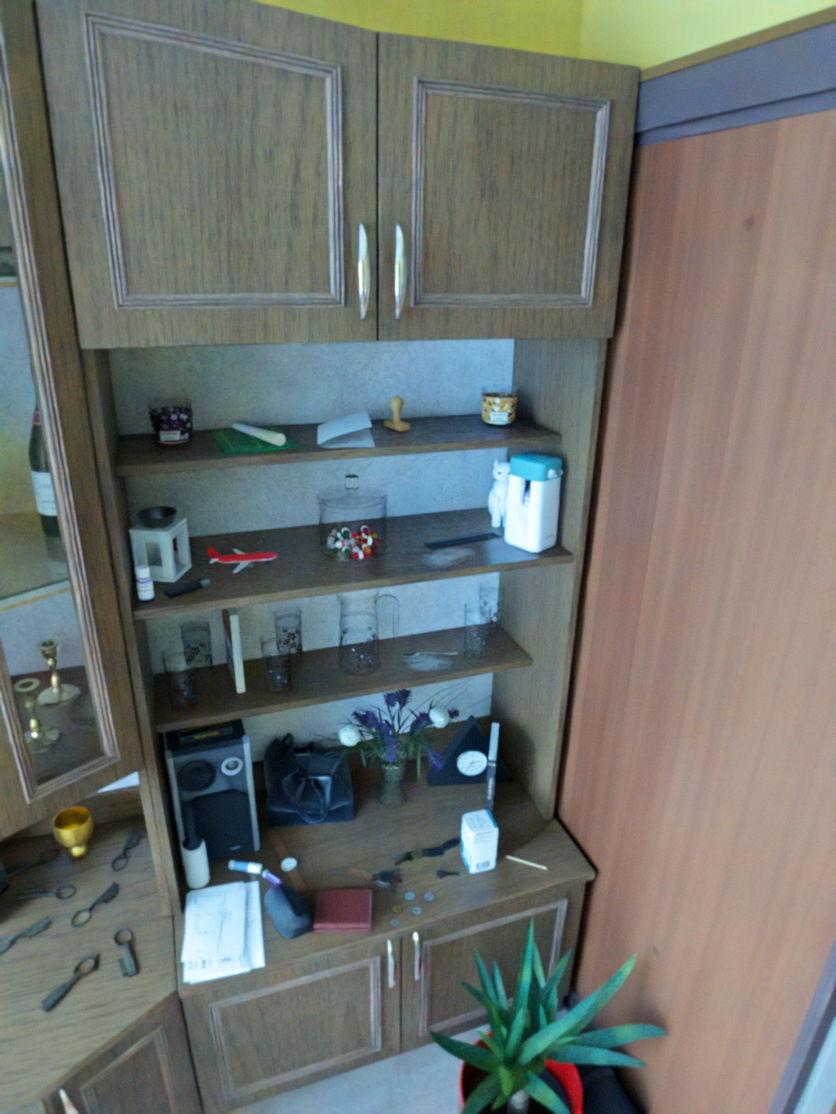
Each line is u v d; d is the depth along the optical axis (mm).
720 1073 1248
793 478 969
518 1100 1405
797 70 850
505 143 1083
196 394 1402
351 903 1451
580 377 1357
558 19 1381
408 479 1626
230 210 991
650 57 1226
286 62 945
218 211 986
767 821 1084
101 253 956
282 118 970
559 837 1662
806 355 924
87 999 1260
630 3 1254
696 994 1294
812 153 874
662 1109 1438
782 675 1026
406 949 1466
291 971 1377
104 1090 1219
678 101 1049
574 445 1406
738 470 1064
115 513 1107
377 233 1077
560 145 1113
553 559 1439
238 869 1544
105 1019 1226
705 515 1143
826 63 812
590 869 1573
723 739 1160
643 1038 1358
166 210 964
